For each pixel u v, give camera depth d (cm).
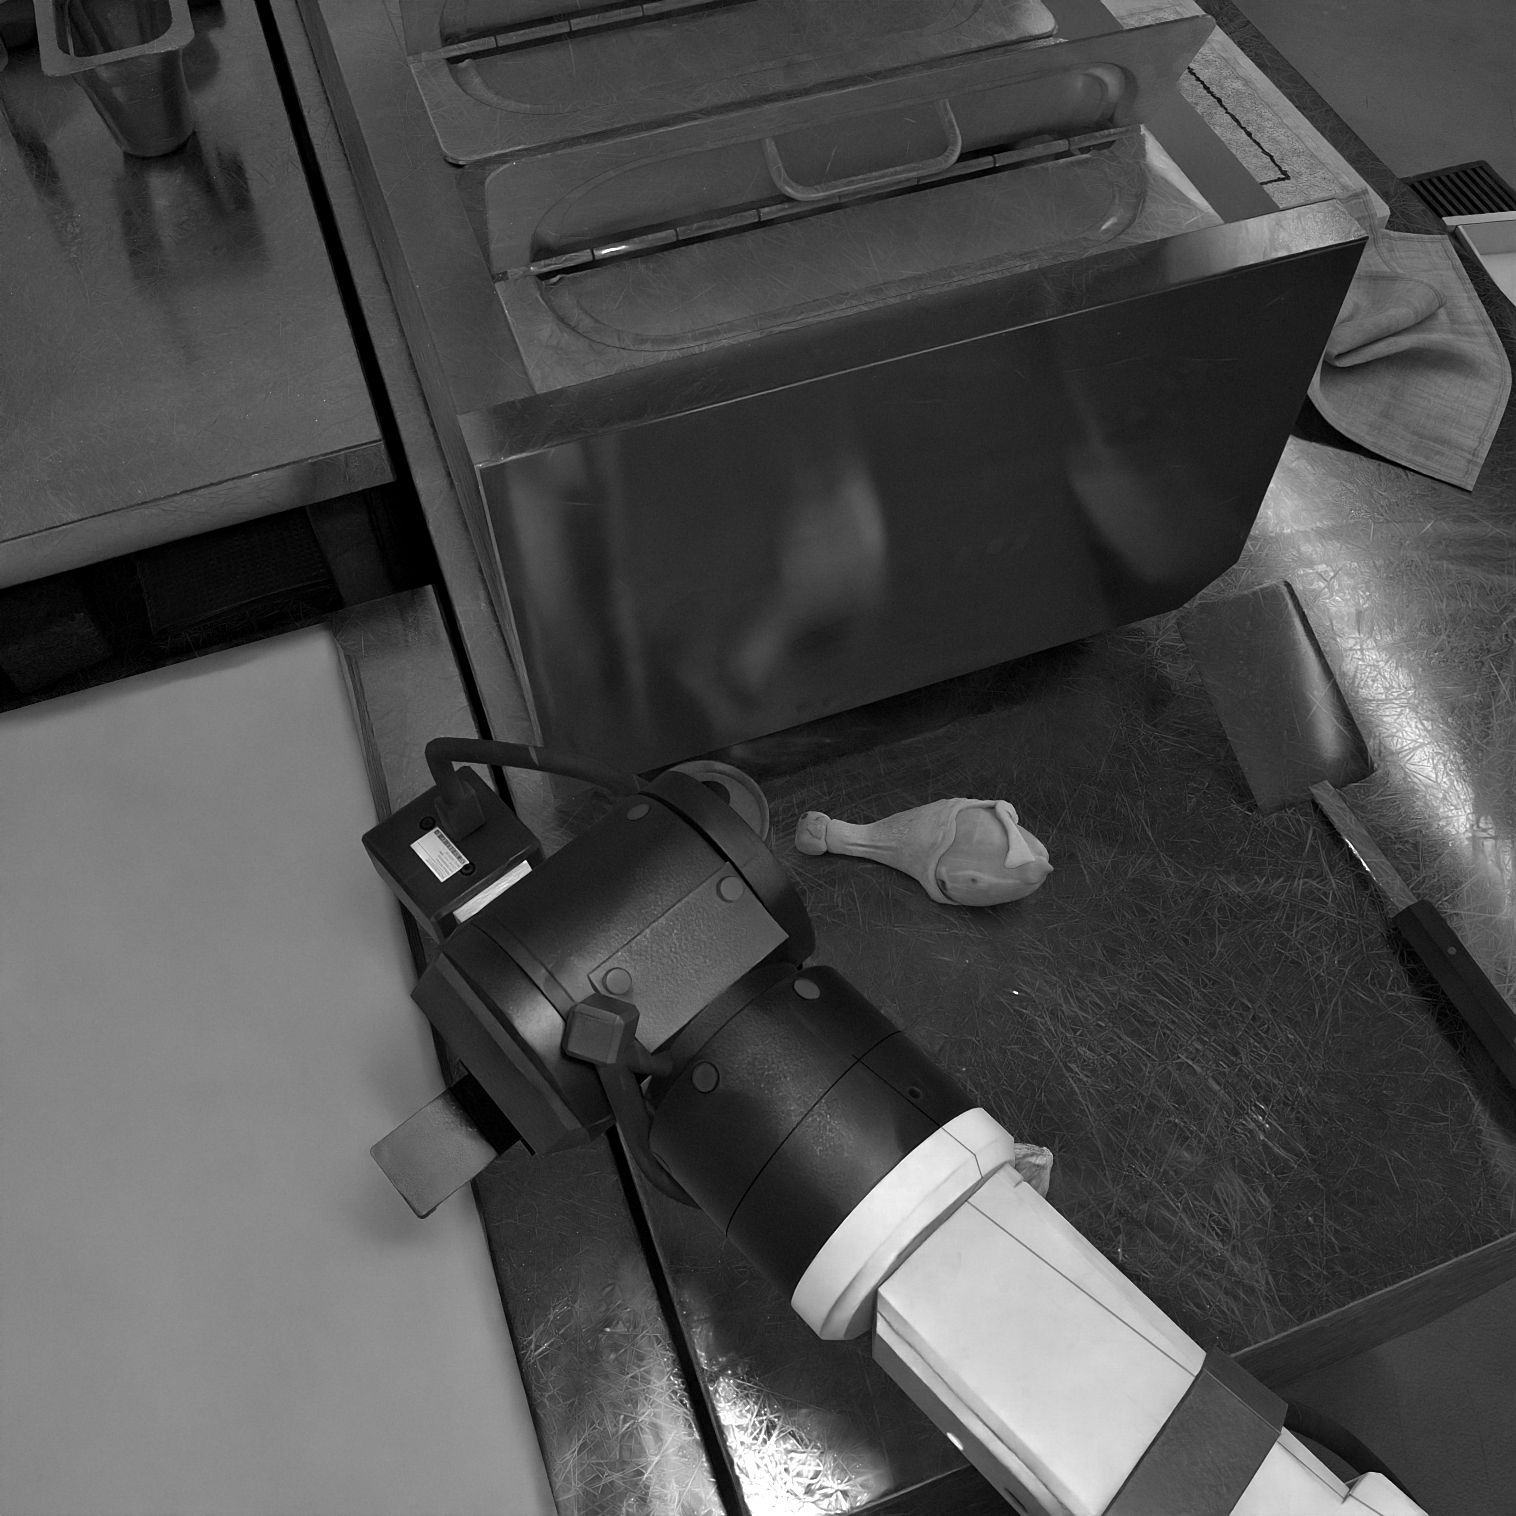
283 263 103.1
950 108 62.7
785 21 76.0
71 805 90.5
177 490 91.8
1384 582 87.7
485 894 45.5
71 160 109.7
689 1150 30.8
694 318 64.0
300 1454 71.1
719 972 32.0
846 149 64.6
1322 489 91.6
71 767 92.0
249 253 103.7
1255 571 88.1
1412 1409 146.2
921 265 65.8
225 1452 71.1
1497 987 73.9
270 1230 76.9
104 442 94.1
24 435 94.5
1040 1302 28.8
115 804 90.5
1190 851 78.1
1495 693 83.4
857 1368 64.6
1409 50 269.0
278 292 101.5
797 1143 29.5
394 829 46.6
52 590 109.1
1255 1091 71.2
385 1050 82.2
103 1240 76.5
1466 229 208.6
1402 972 74.4
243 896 87.2
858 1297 28.9
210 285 101.9
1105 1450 27.2
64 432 94.6
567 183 58.8
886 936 75.6
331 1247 76.4
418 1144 44.7
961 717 82.7
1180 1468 26.7
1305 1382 147.7
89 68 99.4
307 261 103.1
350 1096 80.7
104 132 111.5
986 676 84.1
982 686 83.8
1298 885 77.1
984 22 75.0
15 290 102.0
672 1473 72.4
